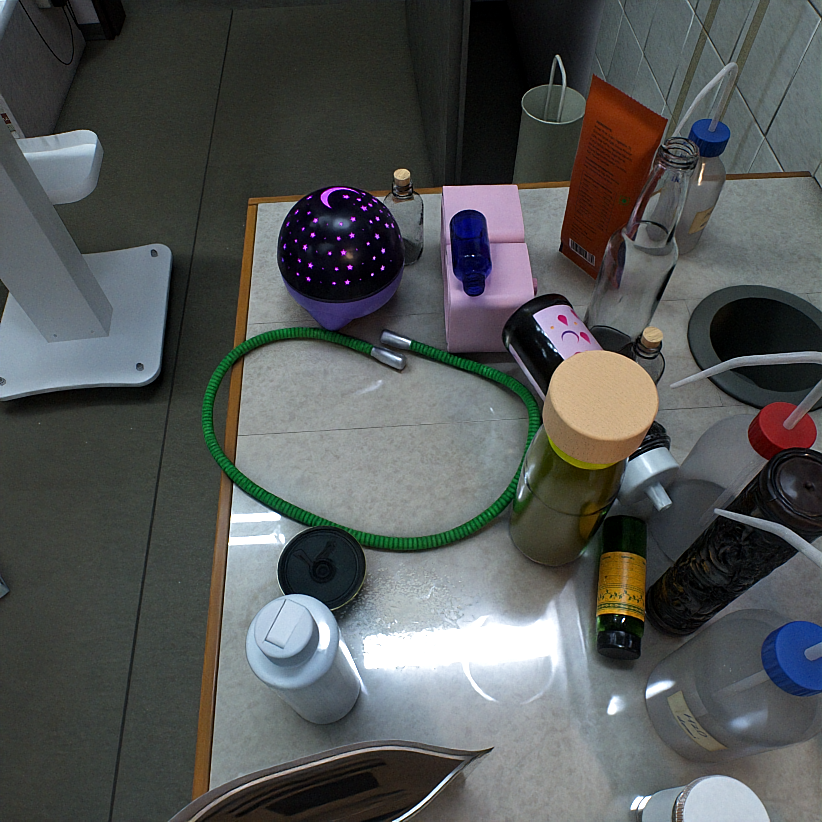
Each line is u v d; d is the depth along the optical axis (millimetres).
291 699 371
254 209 741
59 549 1440
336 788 377
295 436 587
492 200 628
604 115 536
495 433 585
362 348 624
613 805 435
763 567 364
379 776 377
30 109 2072
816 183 751
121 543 1445
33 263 1414
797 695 334
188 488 1512
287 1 2631
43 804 1183
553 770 447
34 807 1181
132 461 1551
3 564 1423
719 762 447
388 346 637
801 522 313
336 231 555
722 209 730
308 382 617
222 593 515
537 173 1506
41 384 1564
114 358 1601
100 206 2014
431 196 747
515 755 452
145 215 1988
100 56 2450
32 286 1468
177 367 1691
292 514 539
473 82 2317
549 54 1922
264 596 513
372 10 2583
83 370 1584
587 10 1550
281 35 2498
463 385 612
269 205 743
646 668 480
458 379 616
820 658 327
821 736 454
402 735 460
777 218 722
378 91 2297
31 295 1491
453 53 1455
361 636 496
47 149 1503
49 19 2217
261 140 2166
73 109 2278
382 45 2450
